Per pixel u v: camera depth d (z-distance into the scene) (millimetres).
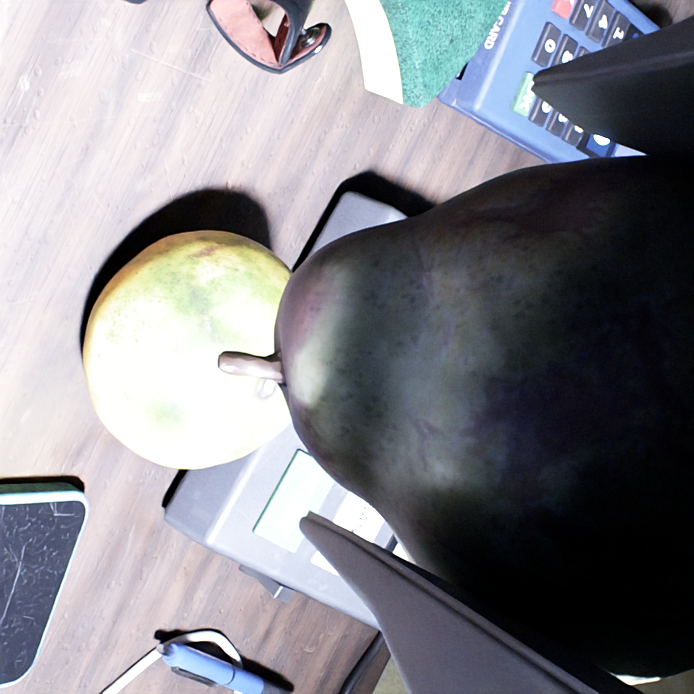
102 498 498
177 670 561
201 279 425
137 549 528
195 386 420
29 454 457
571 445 169
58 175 417
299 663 677
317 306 189
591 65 180
